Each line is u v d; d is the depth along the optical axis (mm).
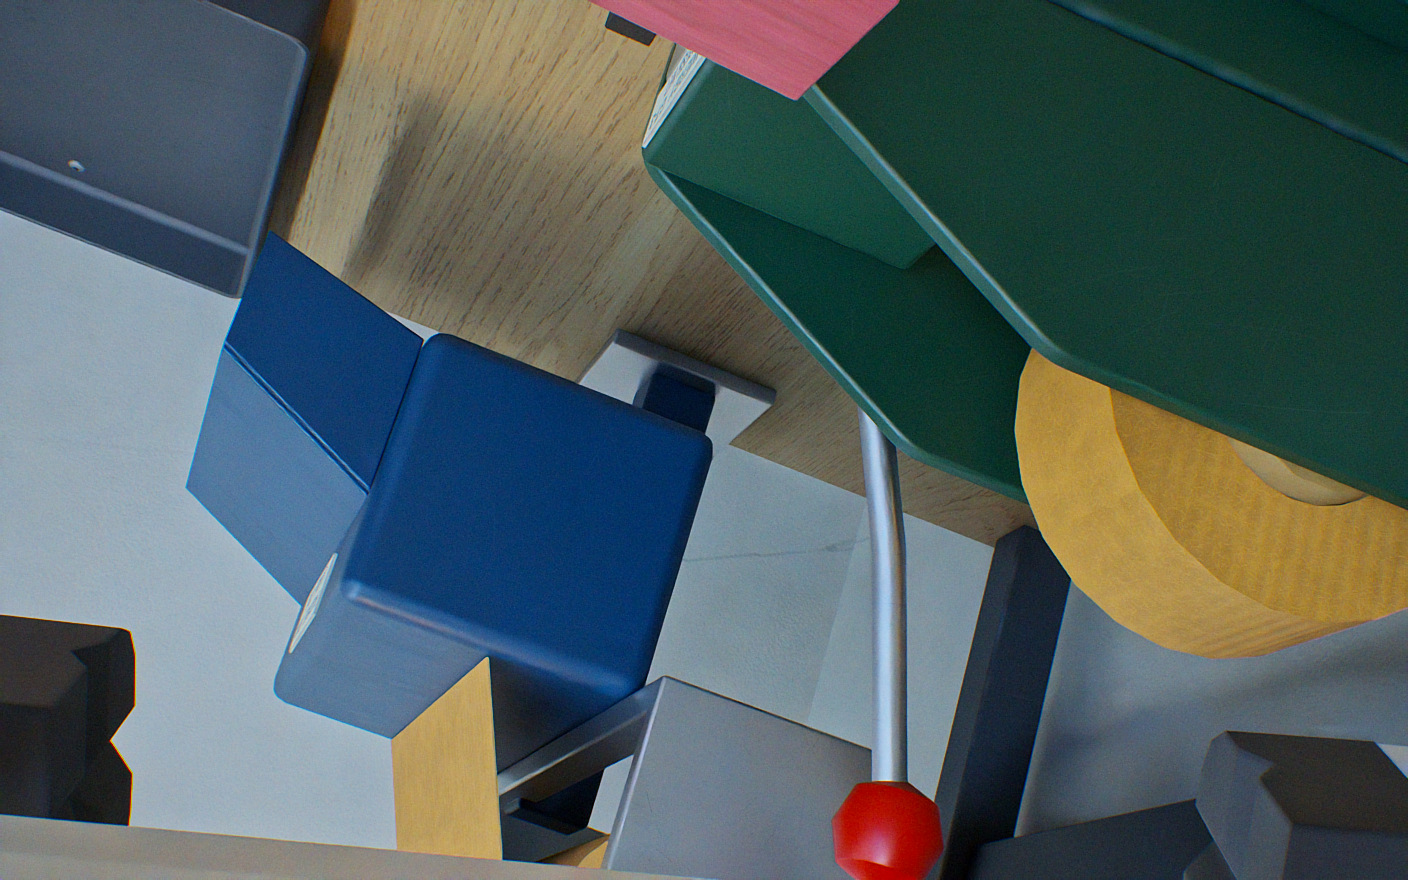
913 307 758
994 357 763
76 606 1558
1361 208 690
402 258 1140
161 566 1586
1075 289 646
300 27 873
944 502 1253
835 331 745
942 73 652
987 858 1155
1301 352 667
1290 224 679
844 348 745
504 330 1195
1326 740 125
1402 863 111
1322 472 664
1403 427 671
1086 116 665
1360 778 119
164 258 1163
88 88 1042
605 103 919
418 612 854
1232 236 670
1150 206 664
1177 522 667
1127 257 656
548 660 866
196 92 1013
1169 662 1123
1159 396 647
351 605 855
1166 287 657
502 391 889
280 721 1583
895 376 748
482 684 875
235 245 1176
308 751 1583
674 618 1704
